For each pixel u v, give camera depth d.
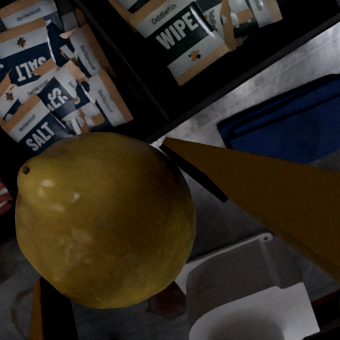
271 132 0.257
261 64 0.186
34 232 0.079
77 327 0.421
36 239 0.079
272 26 0.231
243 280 0.297
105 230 0.079
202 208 0.321
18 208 0.083
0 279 0.374
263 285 0.280
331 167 0.301
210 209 0.322
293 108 0.253
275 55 0.183
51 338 0.082
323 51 0.247
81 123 0.239
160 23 0.200
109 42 0.180
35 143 0.240
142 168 0.090
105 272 0.083
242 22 0.206
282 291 0.277
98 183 0.080
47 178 0.073
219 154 0.082
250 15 0.203
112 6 0.206
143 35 0.206
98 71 0.225
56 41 0.213
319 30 0.176
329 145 0.265
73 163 0.080
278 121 0.253
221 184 0.074
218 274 0.319
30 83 0.222
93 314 0.405
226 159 0.079
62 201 0.076
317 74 0.257
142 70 0.213
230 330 0.280
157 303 0.393
